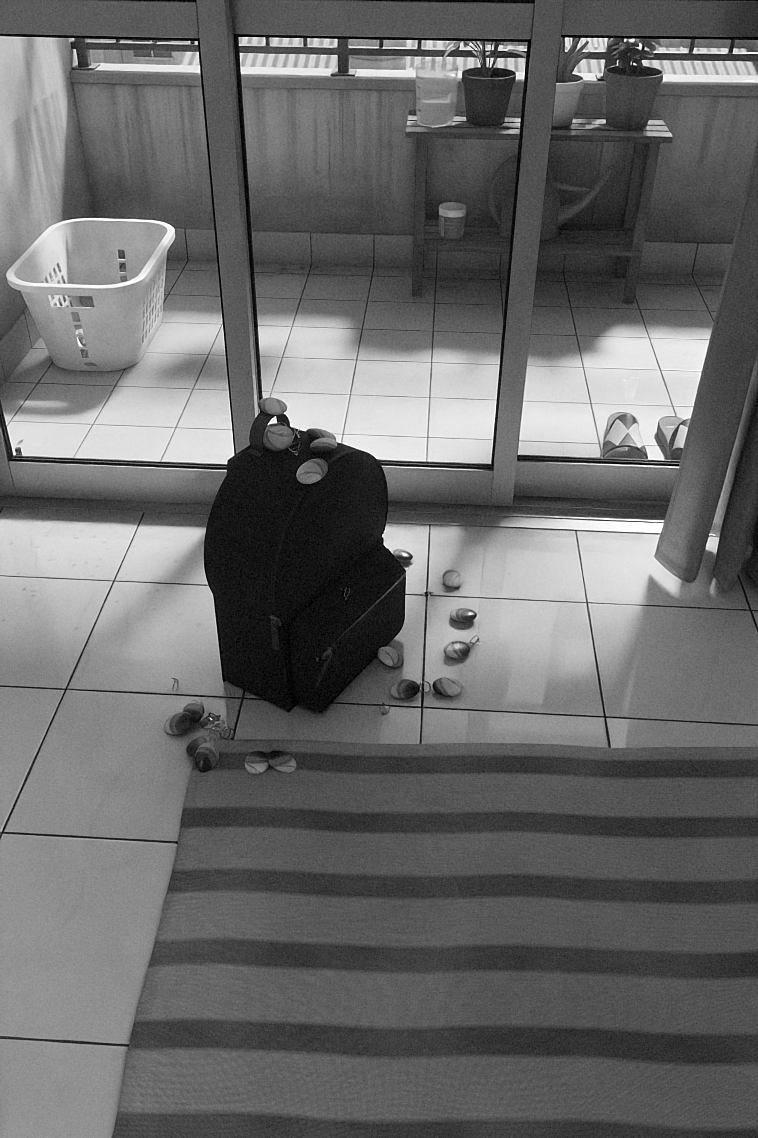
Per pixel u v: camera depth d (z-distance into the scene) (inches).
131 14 64.46
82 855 58.06
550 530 83.82
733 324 65.96
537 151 69.13
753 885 56.49
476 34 65.27
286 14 65.34
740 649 72.26
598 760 63.51
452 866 57.35
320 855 57.90
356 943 53.51
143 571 79.17
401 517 85.02
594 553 81.31
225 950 53.04
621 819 60.02
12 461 84.96
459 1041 49.37
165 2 63.94
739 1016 50.48
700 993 51.42
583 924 54.48
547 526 84.07
